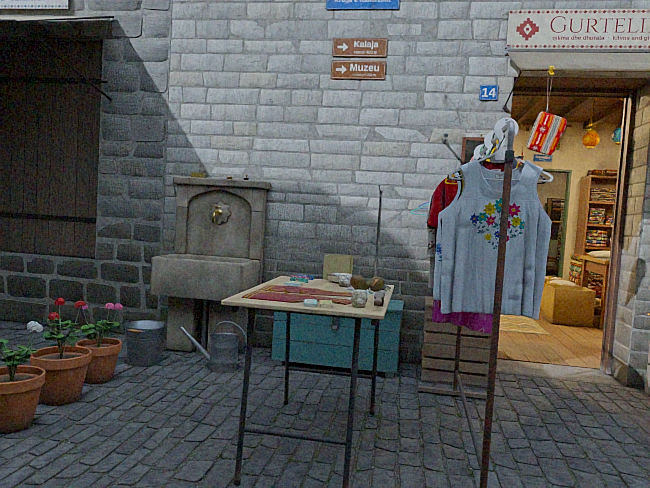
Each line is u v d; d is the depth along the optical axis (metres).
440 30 3.927
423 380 3.643
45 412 2.733
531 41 3.802
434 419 2.959
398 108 4.006
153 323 3.812
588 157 8.680
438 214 2.578
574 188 8.737
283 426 2.732
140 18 4.314
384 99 4.019
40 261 4.567
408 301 4.055
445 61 3.932
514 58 3.518
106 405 2.873
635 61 3.359
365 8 4.004
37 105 4.592
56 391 2.799
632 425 3.061
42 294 4.580
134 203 4.398
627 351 3.837
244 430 2.132
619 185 4.126
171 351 4.004
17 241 4.683
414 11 3.953
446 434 2.758
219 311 3.942
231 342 3.575
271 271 4.230
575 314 6.064
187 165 4.309
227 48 4.207
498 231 2.128
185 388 3.210
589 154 8.675
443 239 2.165
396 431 2.760
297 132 4.144
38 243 4.651
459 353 3.357
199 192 4.196
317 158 4.125
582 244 8.390
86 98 4.513
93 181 4.535
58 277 4.549
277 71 4.149
